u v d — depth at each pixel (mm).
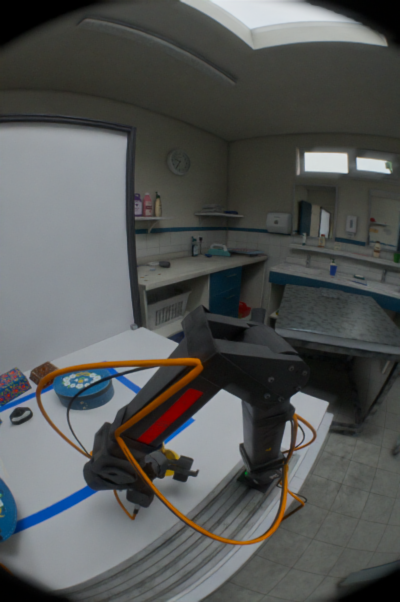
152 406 174
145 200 1715
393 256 1751
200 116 1689
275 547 529
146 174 1769
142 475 175
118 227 936
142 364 165
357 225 1904
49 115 478
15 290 659
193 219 2400
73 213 755
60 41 298
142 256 2030
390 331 993
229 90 1160
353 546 398
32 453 409
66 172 666
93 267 899
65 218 737
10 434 444
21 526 190
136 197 1633
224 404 666
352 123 1299
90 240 852
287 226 2270
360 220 1865
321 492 799
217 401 679
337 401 1482
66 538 209
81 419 566
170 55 690
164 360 165
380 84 555
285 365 188
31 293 713
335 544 454
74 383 628
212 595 273
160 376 221
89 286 909
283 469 290
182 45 585
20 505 247
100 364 169
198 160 2170
